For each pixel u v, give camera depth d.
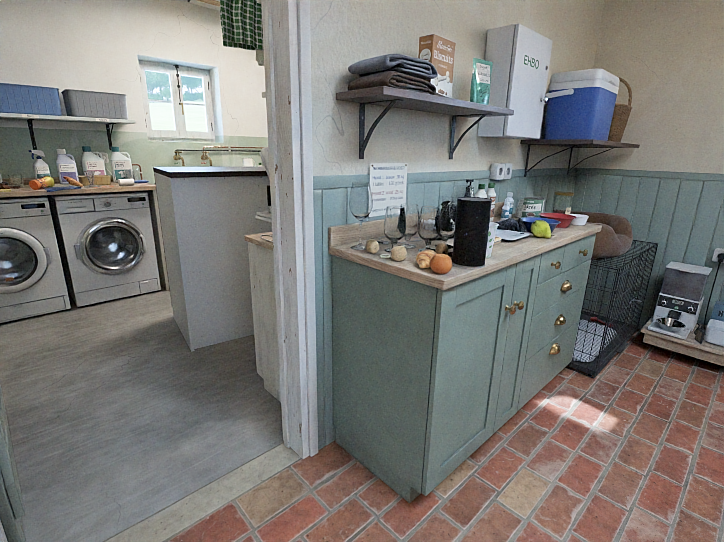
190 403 1.876
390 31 1.380
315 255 1.363
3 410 1.386
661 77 2.441
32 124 2.816
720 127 2.285
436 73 1.295
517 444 1.653
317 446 1.572
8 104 2.608
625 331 2.692
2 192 2.458
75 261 2.849
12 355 2.264
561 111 2.054
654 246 2.511
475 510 1.341
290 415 1.557
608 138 2.355
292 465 1.519
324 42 1.208
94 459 1.524
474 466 1.532
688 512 1.345
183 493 1.384
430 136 1.658
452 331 1.158
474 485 1.443
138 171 3.505
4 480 1.048
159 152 3.585
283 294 1.416
